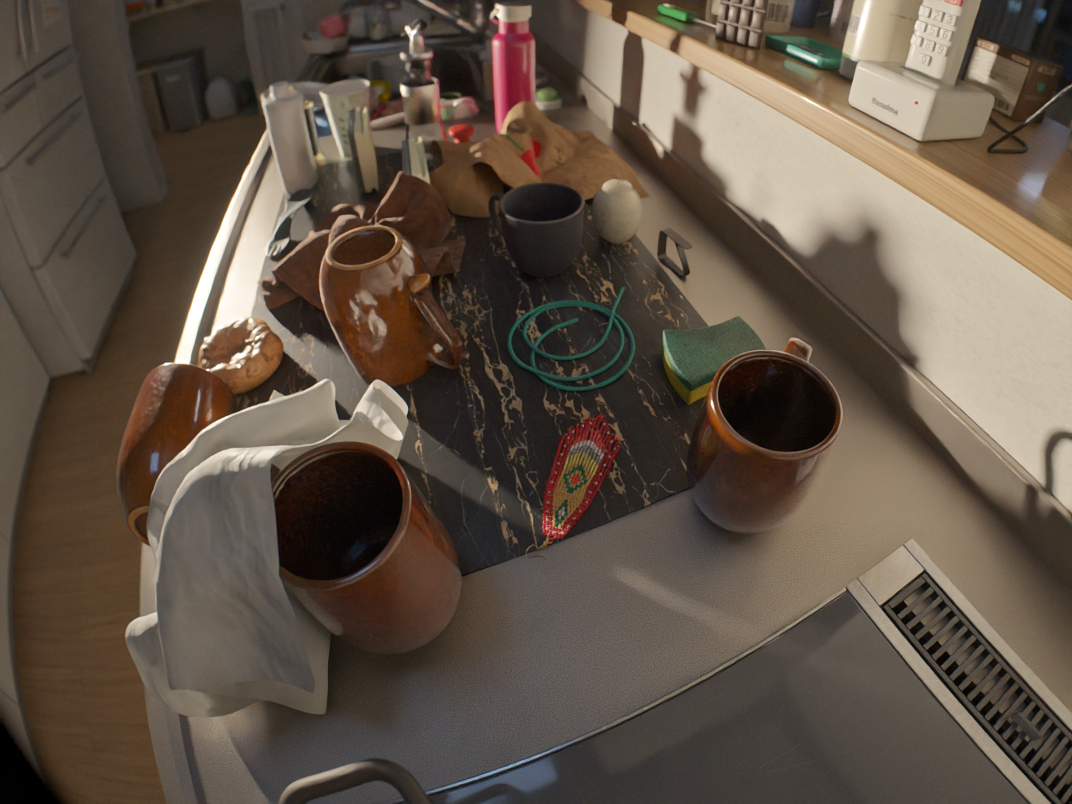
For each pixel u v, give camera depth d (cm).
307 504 21.3
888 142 39.4
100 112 138.8
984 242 36.5
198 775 10.9
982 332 38.0
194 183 198.3
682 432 40.9
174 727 12.3
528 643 25.6
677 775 20.2
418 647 21.6
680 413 42.5
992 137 46.4
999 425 37.8
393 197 50.5
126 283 131.4
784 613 29.9
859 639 27.9
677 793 19.3
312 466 21.0
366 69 130.6
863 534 35.5
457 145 70.1
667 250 62.9
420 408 37.8
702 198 69.3
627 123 86.2
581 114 97.7
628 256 60.1
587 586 29.5
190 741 12.4
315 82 102.7
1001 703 24.2
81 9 109.5
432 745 19.2
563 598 28.5
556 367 44.3
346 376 38.4
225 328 35.8
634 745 21.2
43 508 57.1
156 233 161.1
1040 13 493.1
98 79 131.5
